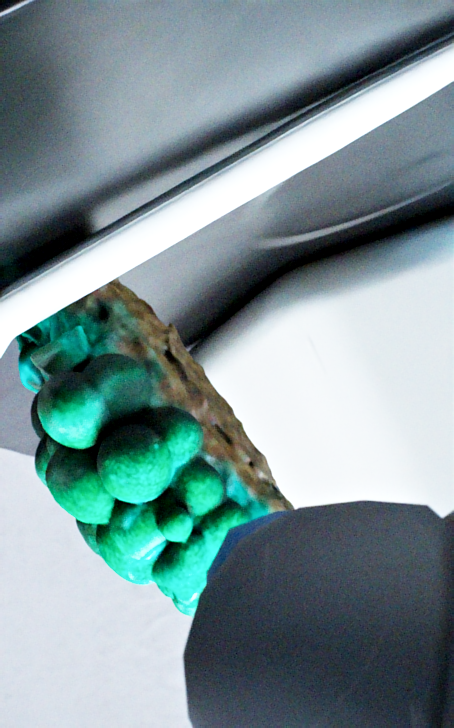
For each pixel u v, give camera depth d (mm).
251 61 216
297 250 345
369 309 352
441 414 351
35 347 274
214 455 254
